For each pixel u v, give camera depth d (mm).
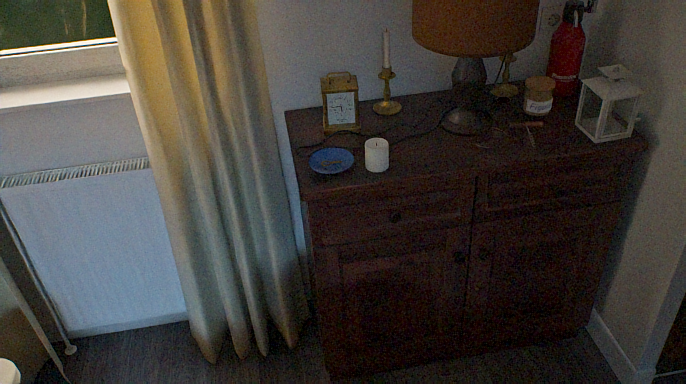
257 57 1601
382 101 1827
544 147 1603
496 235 1727
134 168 1798
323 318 1805
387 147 1524
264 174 1691
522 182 1635
